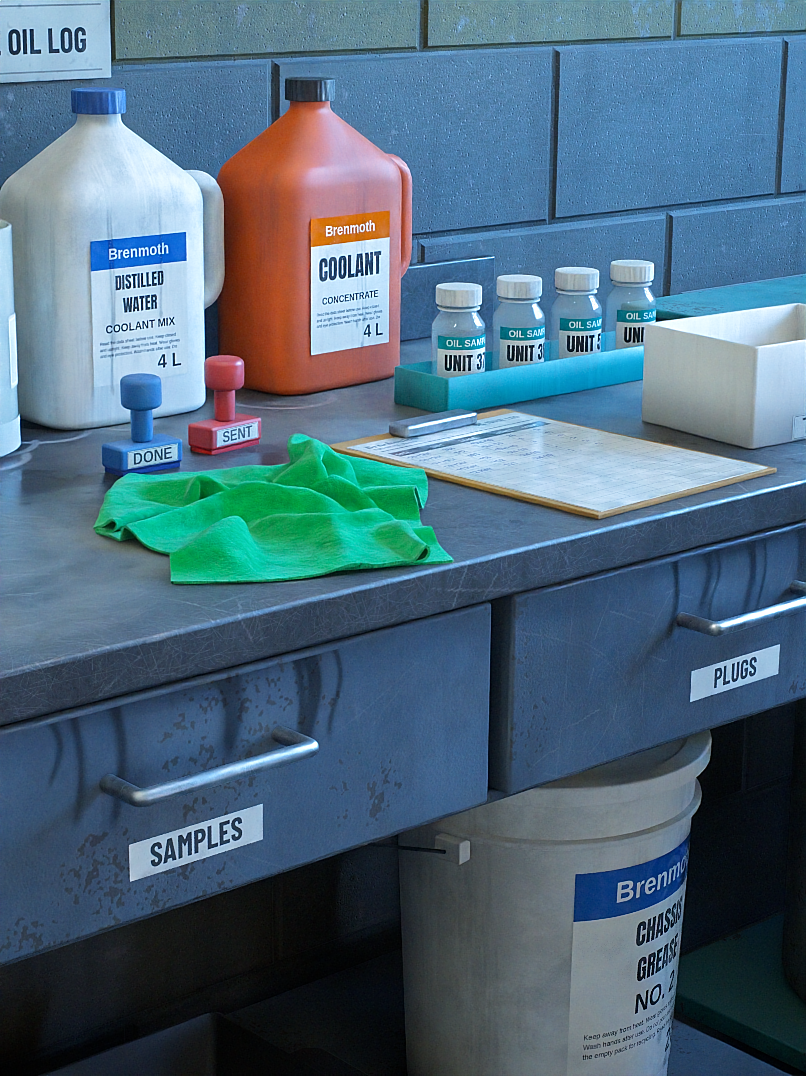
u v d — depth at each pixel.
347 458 1.844
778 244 2.875
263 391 2.166
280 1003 2.472
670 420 2.038
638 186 2.684
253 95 2.285
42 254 1.966
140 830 1.488
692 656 1.830
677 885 2.198
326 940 2.599
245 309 2.157
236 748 1.528
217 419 1.941
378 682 1.603
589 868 2.115
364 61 2.370
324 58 2.339
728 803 3.051
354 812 1.614
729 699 1.873
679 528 1.771
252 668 1.523
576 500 1.772
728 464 1.892
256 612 1.504
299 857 1.587
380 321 2.209
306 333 2.146
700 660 1.838
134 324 2.015
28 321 1.999
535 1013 2.158
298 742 1.527
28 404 2.023
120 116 2.015
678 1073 2.332
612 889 2.129
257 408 2.108
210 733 1.510
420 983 2.227
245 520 1.700
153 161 2.014
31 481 1.832
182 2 2.205
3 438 1.899
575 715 1.750
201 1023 2.231
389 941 2.667
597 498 1.779
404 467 1.880
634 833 2.120
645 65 2.649
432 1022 2.221
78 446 1.953
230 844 1.542
